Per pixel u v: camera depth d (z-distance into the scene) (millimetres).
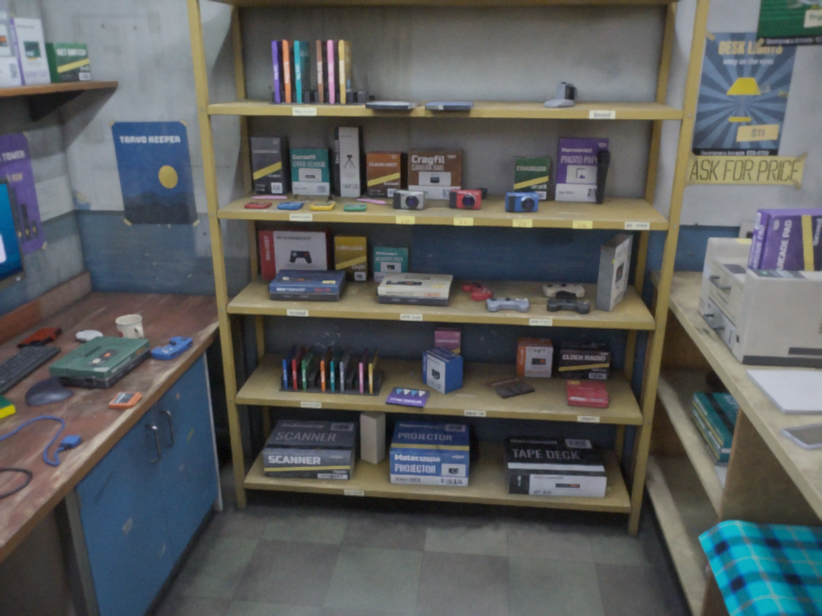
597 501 2583
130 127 2674
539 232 2654
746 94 2411
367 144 2607
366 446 2809
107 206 2799
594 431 2920
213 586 2346
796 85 2387
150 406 2041
